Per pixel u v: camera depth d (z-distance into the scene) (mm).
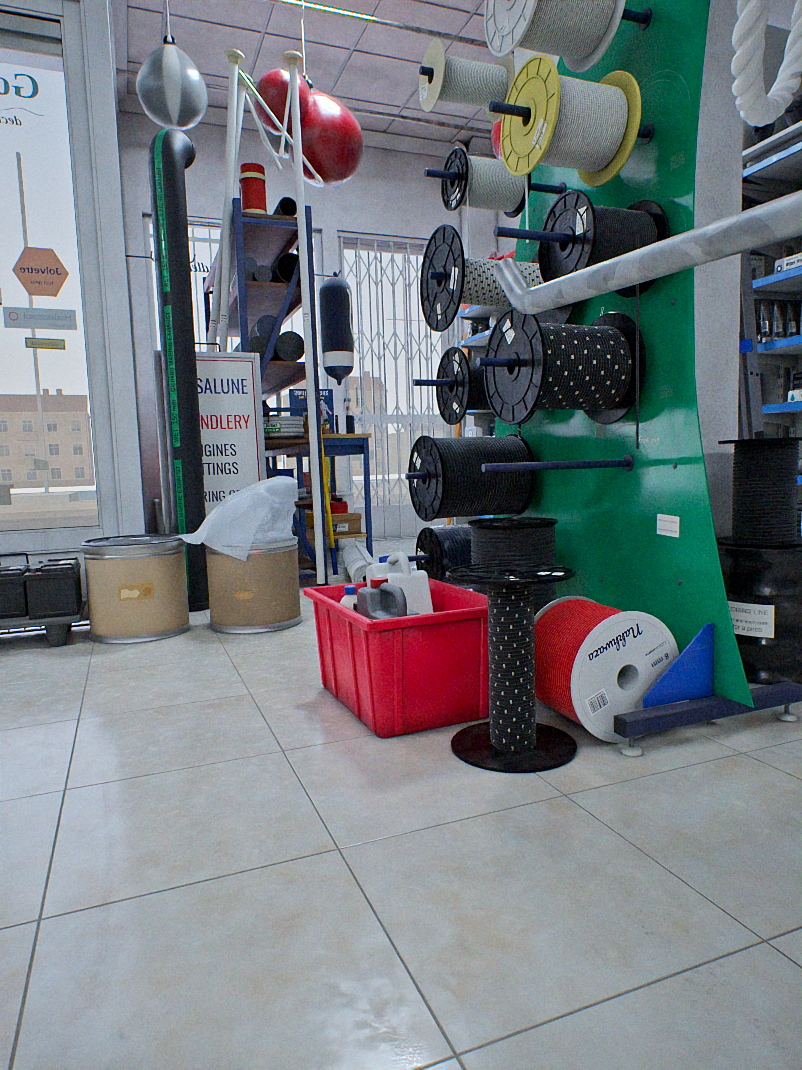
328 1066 744
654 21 1640
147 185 5152
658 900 1005
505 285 285
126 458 3007
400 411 6075
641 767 1441
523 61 2259
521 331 1648
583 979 857
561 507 2127
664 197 1649
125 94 4957
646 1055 745
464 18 4261
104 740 1686
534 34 1543
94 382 2947
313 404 3641
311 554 3785
